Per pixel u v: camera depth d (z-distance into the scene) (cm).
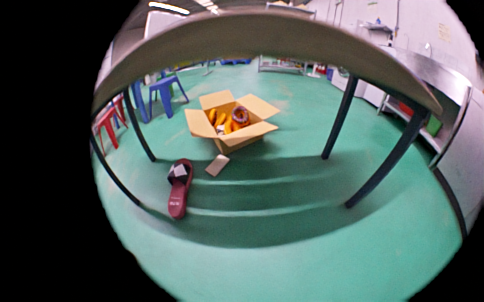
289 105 102.4
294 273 19.0
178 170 31.2
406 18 66.7
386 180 50.4
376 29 130.7
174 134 53.0
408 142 19.2
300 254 24.5
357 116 109.2
